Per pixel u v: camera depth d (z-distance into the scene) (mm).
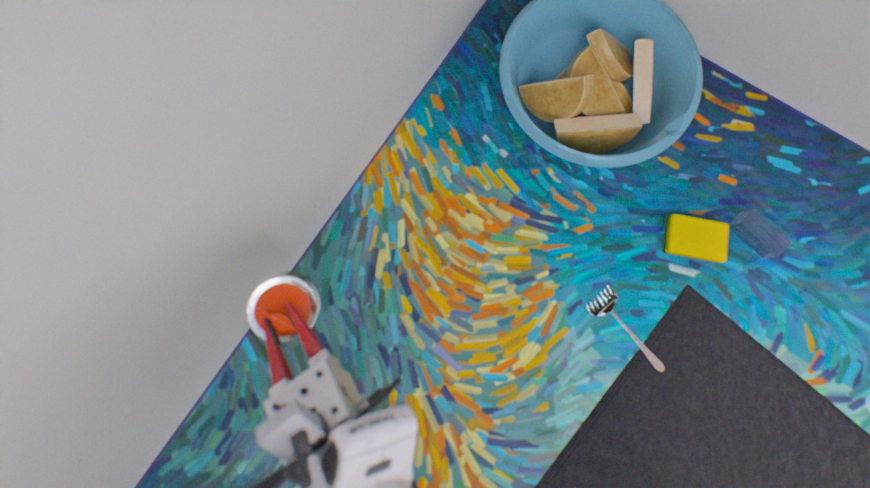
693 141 966
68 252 399
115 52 334
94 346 503
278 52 496
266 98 524
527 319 890
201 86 426
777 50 882
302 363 871
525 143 963
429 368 871
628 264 913
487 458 840
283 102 558
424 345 879
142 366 615
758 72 955
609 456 838
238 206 601
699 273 910
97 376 539
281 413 412
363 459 397
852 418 858
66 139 339
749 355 876
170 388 728
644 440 844
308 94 597
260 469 833
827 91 897
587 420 850
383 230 923
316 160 728
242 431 846
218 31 407
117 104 360
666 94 926
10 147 307
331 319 887
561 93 878
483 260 912
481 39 1011
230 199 575
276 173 640
